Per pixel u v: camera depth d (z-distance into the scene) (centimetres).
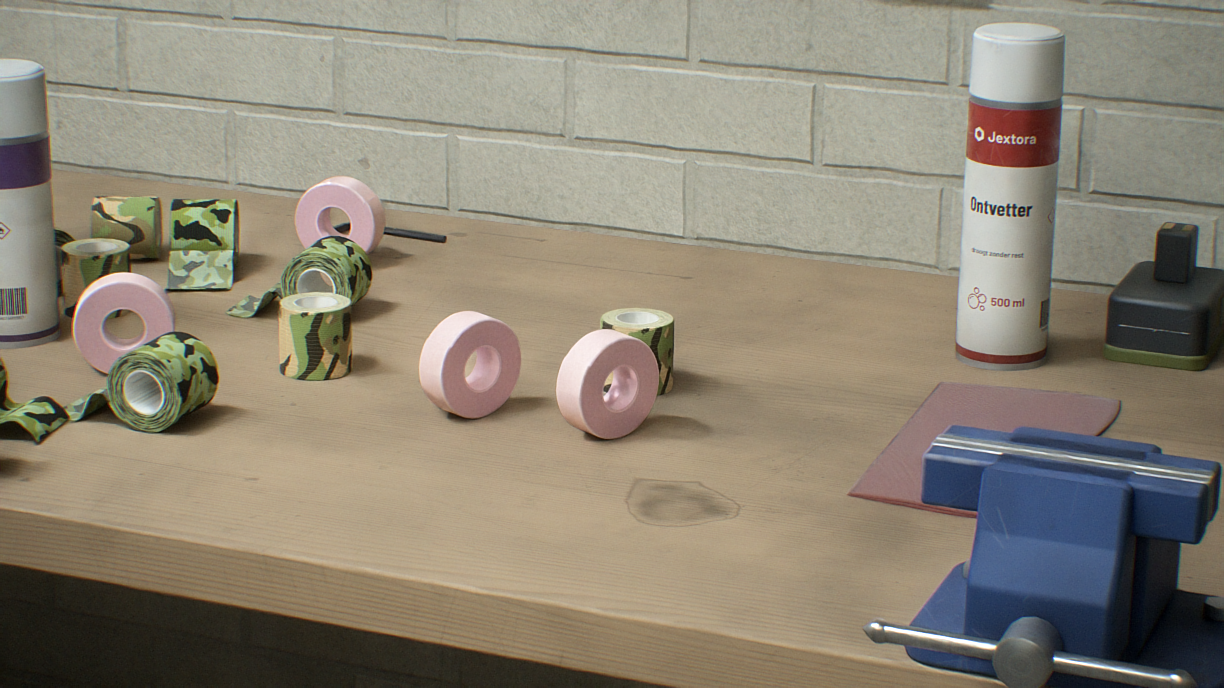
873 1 208.1
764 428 174.6
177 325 195.1
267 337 192.5
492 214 226.2
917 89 208.6
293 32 228.9
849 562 152.0
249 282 206.5
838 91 211.2
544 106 221.6
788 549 153.9
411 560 151.4
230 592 154.1
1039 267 185.9
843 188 213.3
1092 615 128.6
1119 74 202.1
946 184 209.9
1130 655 135.5
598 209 222.2
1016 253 184.8
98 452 168.2
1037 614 129.7
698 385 183.2
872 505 161.0
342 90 228.6
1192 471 131.0
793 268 212.7
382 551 152.6
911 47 207.9
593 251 216.8
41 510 158.2
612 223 222.1
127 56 236.1
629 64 217.5
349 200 209.4
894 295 205.6
